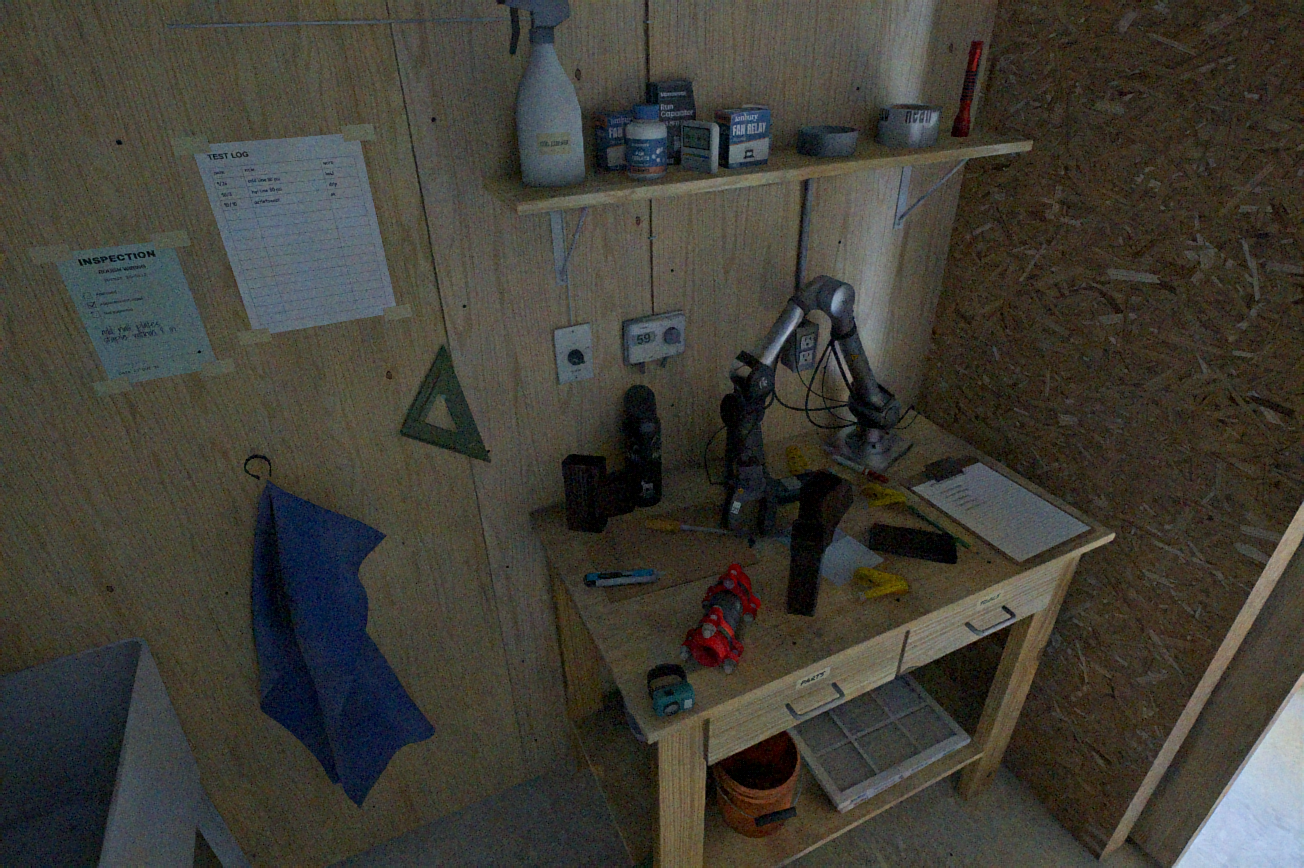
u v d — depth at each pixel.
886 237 1.572
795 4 1.233
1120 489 1.424
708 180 1.096
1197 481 1.286
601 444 1.491
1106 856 1.711
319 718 1.483
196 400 1.106
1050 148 1.387
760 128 1.153
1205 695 1.433
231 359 1.099
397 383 1.235
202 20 0.901
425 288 1.180
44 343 0.986
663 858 1.269
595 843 1.758
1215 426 1.236
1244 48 1.074
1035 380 1.543
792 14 1.239
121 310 1.006
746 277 1.456
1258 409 1.171
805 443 1.703
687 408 1.549
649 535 1.406
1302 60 1.016
